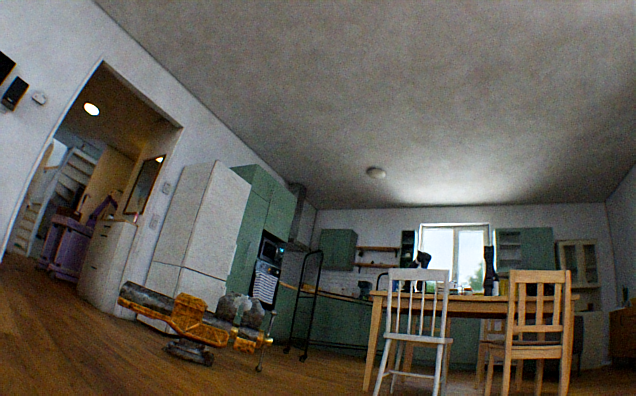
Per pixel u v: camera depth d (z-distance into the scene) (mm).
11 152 1520
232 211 3129
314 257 5789
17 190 1583
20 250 4140
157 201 2921
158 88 2882
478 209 4772
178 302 1807
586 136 2631
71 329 1311
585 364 2727
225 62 2800
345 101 3127
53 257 3445
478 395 1809
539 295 1366
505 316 2220
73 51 1925
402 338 1610
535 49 1942
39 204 4919
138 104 3630
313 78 2879
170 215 2952
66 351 943
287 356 3008
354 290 5132
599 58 1731
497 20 1832
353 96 3033
